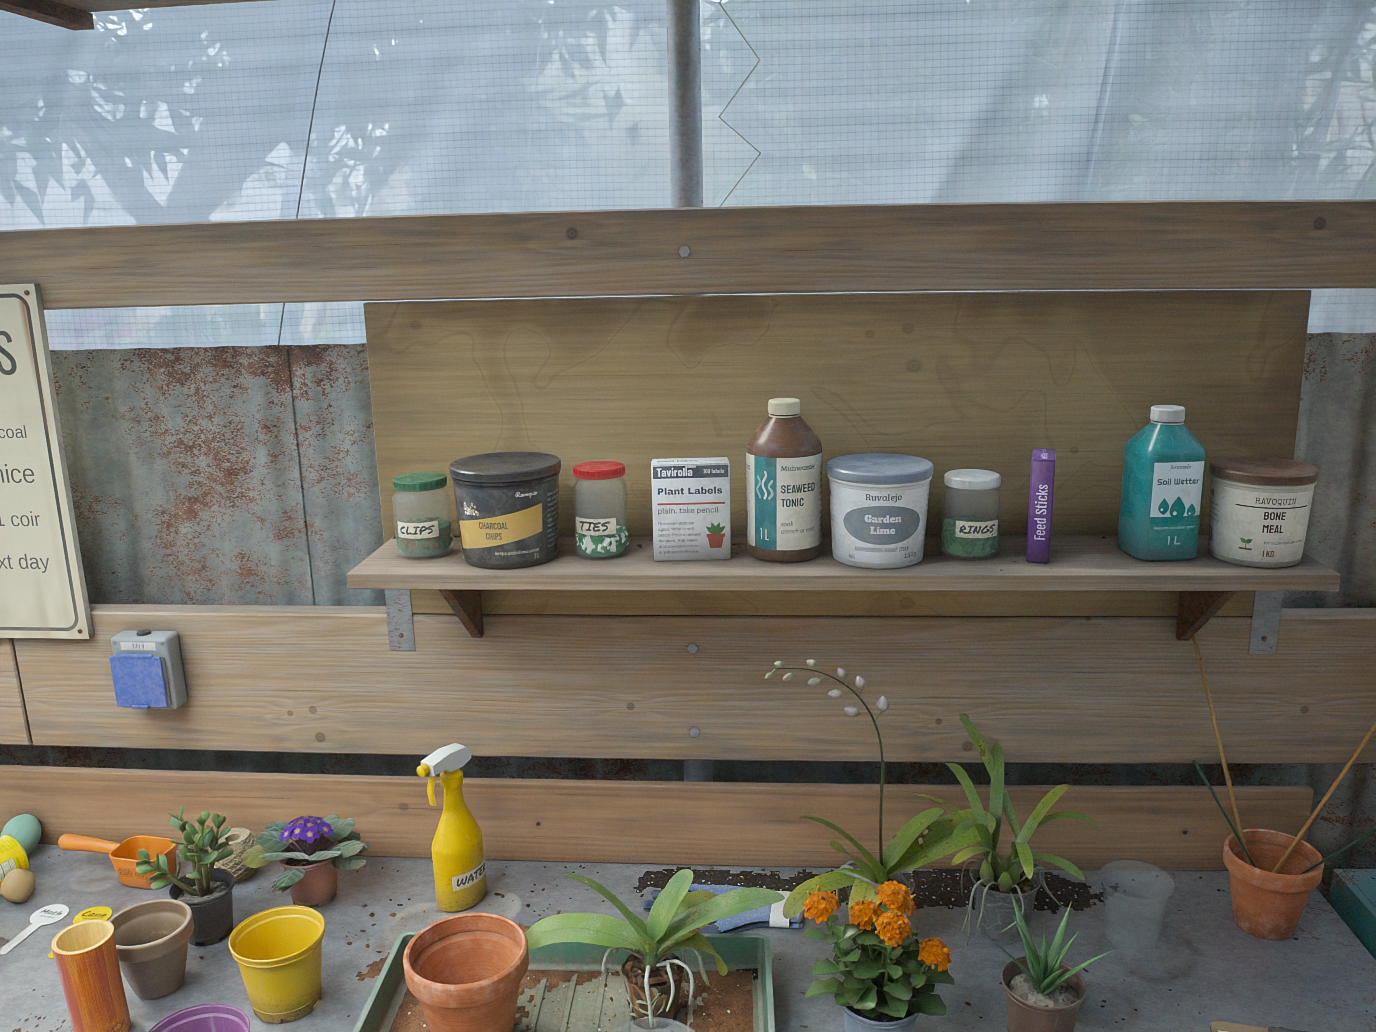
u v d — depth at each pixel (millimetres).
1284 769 1778
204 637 1730
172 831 1790
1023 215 1490
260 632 1721
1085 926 1555
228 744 1774
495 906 1637
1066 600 1618
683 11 1499
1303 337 1502
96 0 1356
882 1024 1246
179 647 1731
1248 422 1536
